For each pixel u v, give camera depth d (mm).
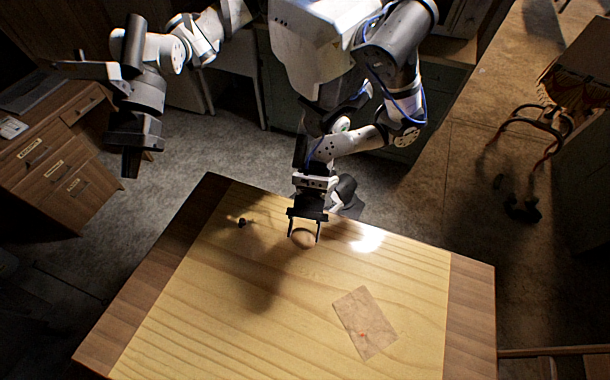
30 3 1543
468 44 1433
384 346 790
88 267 1686
